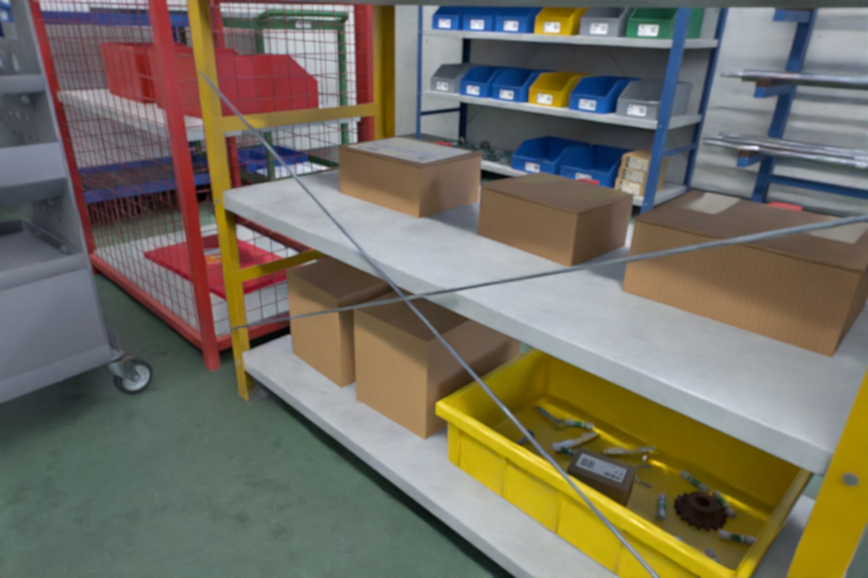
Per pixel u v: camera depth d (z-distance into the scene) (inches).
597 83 123.35
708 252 29.70
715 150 117.62
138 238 98.14
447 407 41.09
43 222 55.00
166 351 65.92
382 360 46.34
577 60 132.62
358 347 47.96
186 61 57.72
